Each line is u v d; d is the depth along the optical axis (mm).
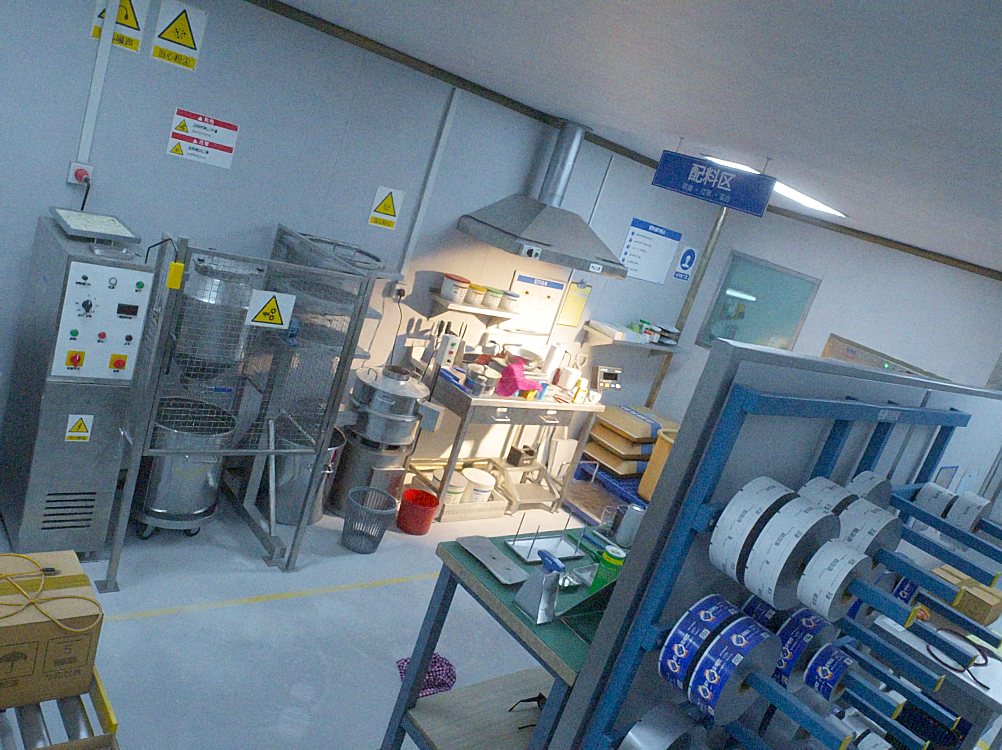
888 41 1254
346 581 3643
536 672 3061
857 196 3460
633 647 1945
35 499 2896
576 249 4591
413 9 2505
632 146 4869
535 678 3022
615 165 5205
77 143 3192
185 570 3319
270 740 2586
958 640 3192
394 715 2648
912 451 2832
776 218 5811
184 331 3180
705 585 2161
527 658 3520
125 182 3369
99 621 1684
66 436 2879
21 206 3153
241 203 3730
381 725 2823
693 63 1923
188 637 2931
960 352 4830
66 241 2795
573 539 2846
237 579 3381
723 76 1954
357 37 3745
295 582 3502
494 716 2732
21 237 3197
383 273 3831
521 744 2638
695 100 2443
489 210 4602
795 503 1786
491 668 3363
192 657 2837
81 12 3018
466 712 2705
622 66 2288
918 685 3041
